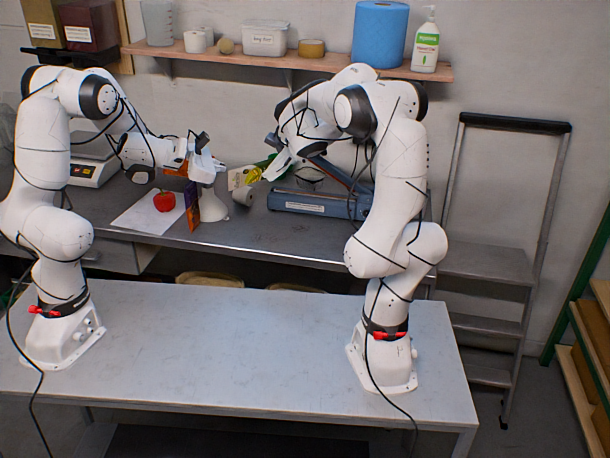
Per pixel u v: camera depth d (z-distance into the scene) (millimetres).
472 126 1904
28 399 1154
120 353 1246
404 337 1195
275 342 1299
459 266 1997
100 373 1190
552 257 2153
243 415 1142
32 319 1336
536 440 2065
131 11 1912
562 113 1814
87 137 2109
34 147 1026
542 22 1665
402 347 1180
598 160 1883
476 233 2159
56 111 1037
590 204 1986
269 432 2048
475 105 1858
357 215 1790
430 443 2034
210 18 1869
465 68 1793
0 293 2495
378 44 1616
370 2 1654
